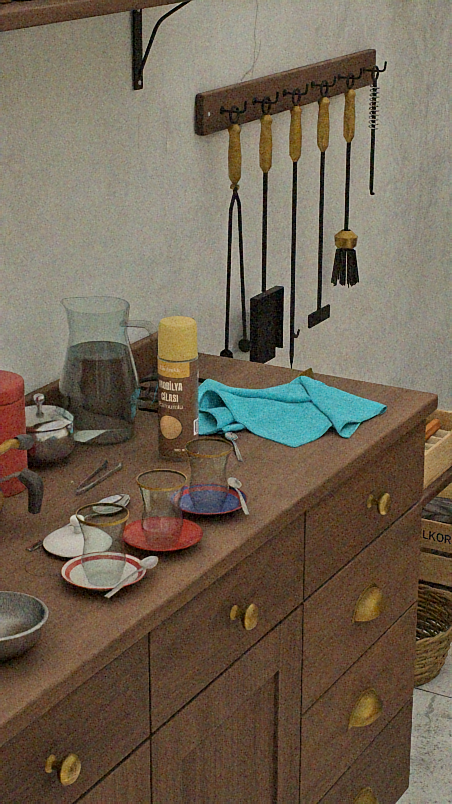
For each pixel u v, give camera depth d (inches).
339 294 130.52
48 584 74.48
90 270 97.48
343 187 127.71
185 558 77.18
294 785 91.44
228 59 108.02
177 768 78.04
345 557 92.49
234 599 80.50
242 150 111.92
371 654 98.81
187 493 83.66
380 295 138.17
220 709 81.21
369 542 95.41
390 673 102.38
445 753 121.74
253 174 113.97
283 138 117.15
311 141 121.26
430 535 140.31
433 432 130.75
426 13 136.66
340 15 122.02
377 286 137.25
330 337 130.37
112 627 70.42
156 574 75.50
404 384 146.66
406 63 134.69
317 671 91.63
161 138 102.18
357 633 96.15
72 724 68.57
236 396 95.64
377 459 94.33
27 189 90.47
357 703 97.85
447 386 156.89
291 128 114.38
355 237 124.88
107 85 95.80
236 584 80.42
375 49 128.65
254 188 114.46
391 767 105.53
